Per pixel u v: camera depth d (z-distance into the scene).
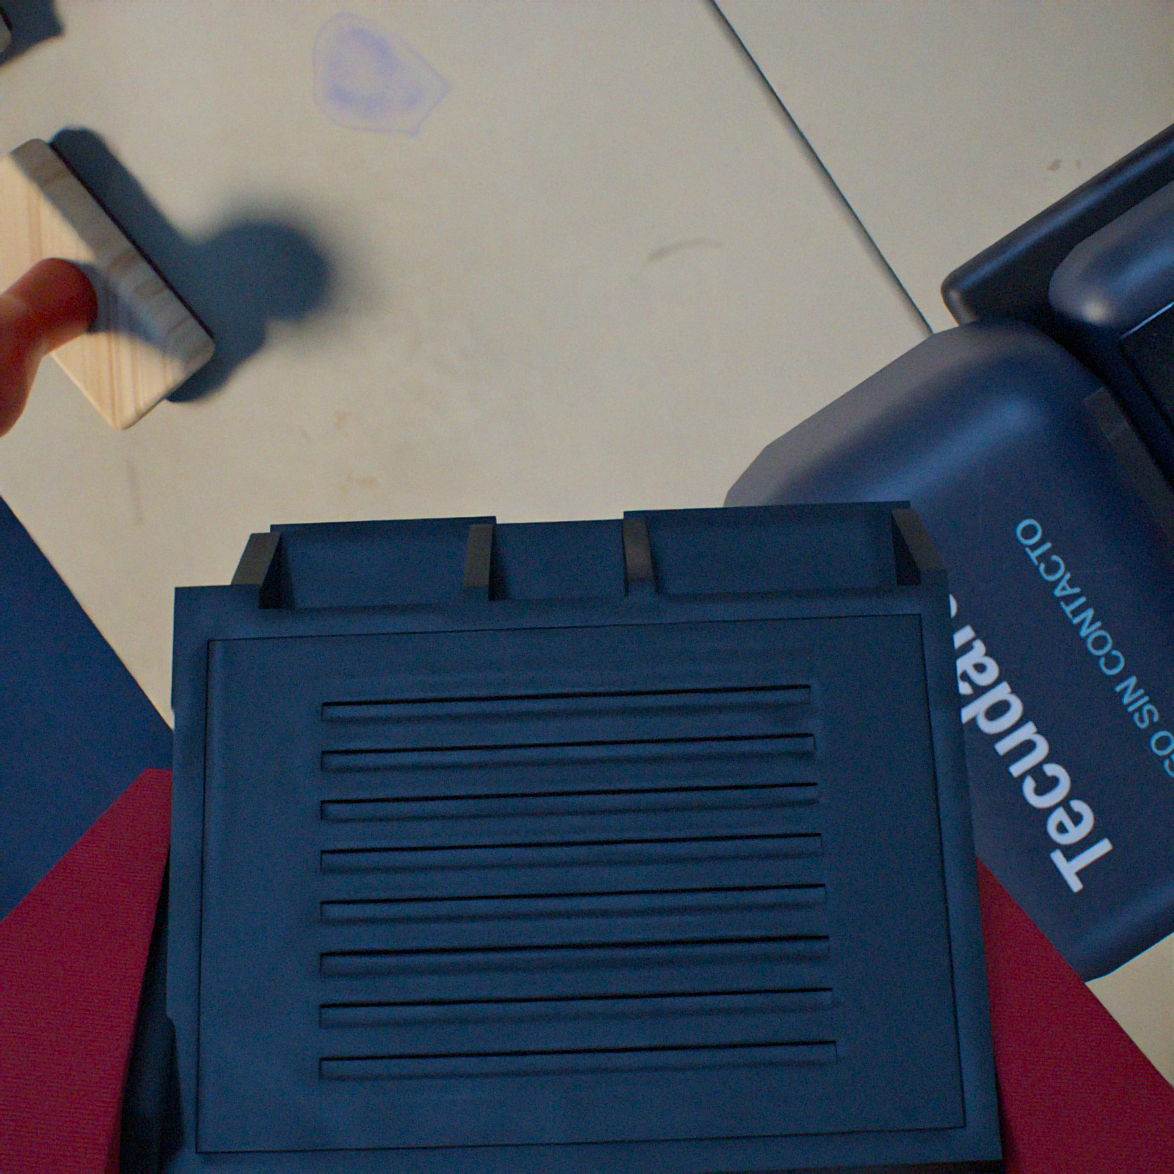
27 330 0.525
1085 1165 0.139
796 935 0.145
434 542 0.169
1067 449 0.320
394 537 0.169
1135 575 0.323
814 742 0.150
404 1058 0.144
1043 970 0.156
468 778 0.150
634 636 0.153
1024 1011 0.152
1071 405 0.321
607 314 0.522
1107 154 0.465
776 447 0.351
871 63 0.475
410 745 0.151
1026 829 0.330
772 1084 0.142
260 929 0.147
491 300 0.531
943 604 0.153
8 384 0.512
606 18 0.492
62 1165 0.130
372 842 0.149
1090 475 0.321
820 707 0.151
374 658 0.154
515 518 0.554
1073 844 0.330
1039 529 0.321
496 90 0.509
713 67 0.488
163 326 0.549
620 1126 0.141
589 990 0.144
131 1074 0.140
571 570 0.167
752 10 0.480
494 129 0.513
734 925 0.146
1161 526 0.324
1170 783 0.328
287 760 0.151
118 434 0.587
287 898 0.148
